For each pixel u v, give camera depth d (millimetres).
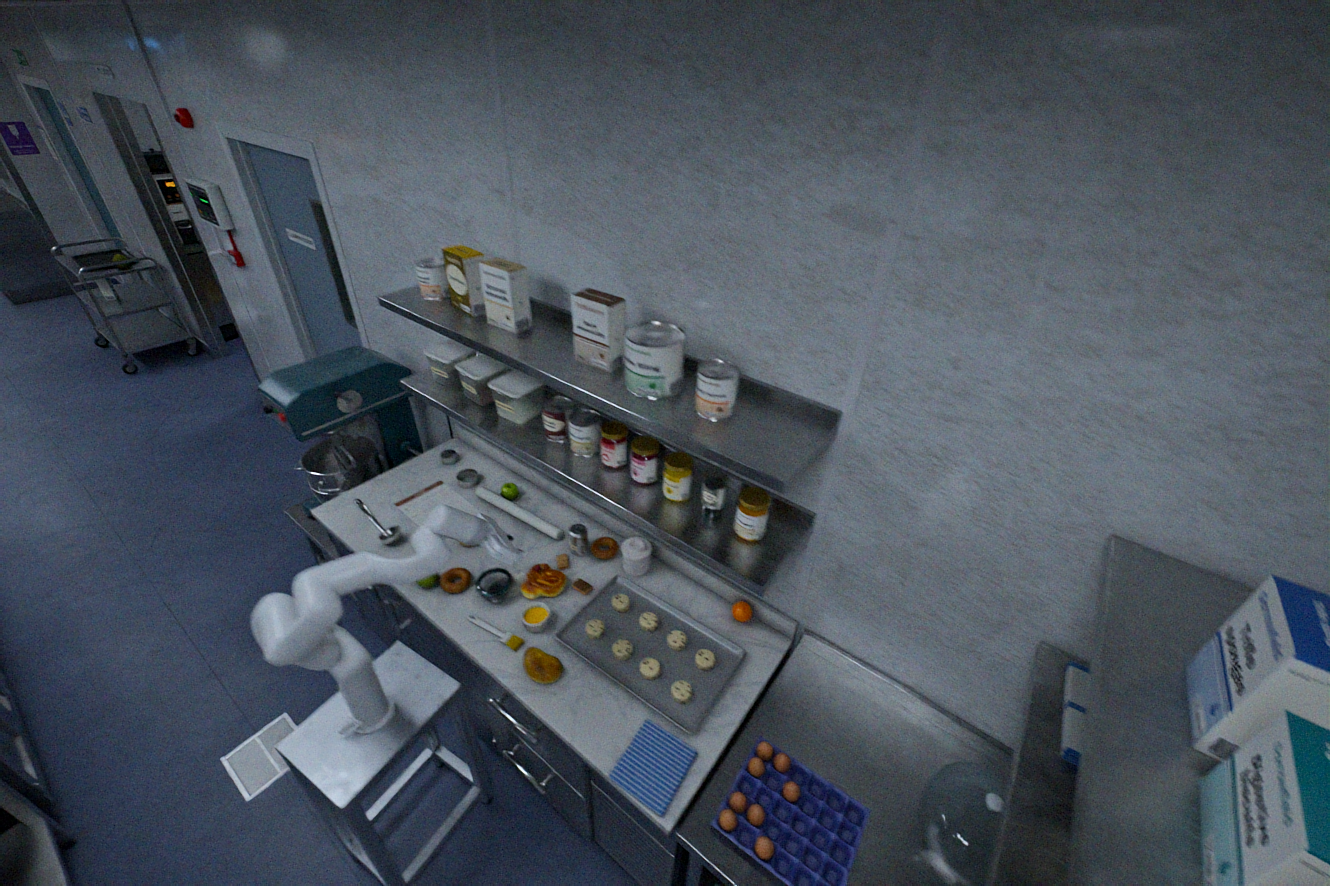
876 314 1219
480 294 1839
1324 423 868
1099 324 988
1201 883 624
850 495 1467
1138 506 1072
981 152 985
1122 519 1098
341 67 2025
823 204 1190
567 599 1912
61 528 3282
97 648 2656
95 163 4699
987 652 1417
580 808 1820
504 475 2454
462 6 1561
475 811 2155
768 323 1396
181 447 3972
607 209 1554
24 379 4647
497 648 1744
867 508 1452
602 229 1597
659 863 1654
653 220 1476
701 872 1440
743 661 1742
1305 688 644
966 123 981
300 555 3187
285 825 2090
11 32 4550
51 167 5640
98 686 2503
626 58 1324
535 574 1939
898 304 1184
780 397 1445
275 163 2835
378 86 1941
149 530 3298
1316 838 515
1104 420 1045
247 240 3324
